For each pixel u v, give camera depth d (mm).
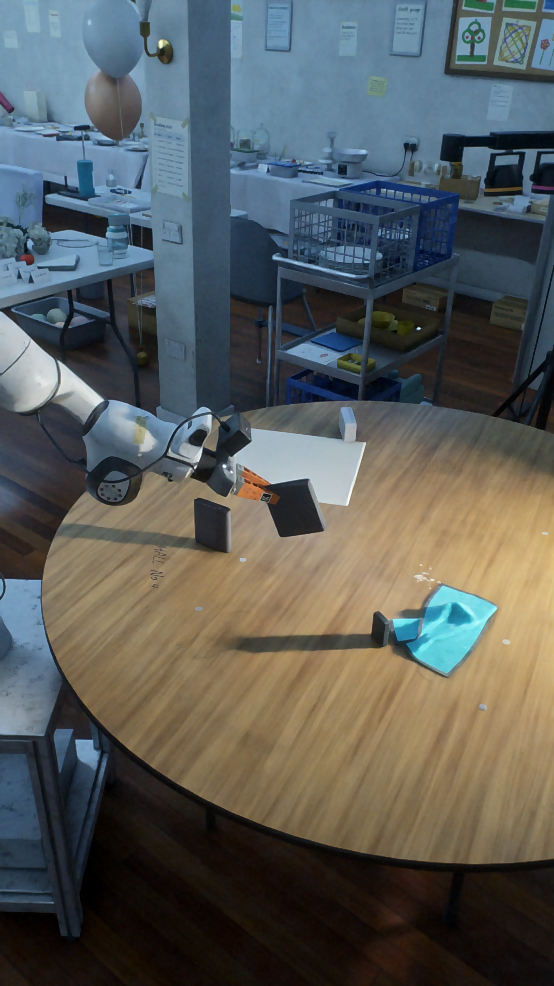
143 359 4442
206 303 3462
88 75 7247
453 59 5191
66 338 4554
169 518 1786
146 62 3047
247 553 1677
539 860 1081
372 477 1961
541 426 3278
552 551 1706
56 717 1445
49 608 1511
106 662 1390
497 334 5088
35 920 1734
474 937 1734
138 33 3504
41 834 1508
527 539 1743
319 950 1699
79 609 1510
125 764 2100
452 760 1223
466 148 5379
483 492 1910
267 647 1431
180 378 3643
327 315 5301
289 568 1635
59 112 7669
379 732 1267
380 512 1825
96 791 1861
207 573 1615
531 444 2129
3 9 7588
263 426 2189
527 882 1849
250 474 1370
